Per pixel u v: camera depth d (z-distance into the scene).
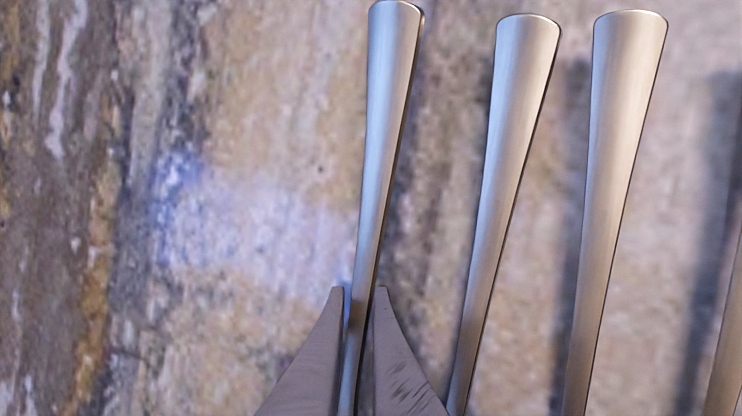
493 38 0.178
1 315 0.274
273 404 0.130
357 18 0.195
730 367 0.140
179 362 0.232
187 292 0.229
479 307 0.164
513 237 0.177
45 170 0.259
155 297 0.236
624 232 0.165
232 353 0.222
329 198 0.202
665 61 0.159
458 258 0.185
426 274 0.189
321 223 0.204
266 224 0.213
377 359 0.148
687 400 0.160
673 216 0.160
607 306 0.167
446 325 0.187
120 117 0.240
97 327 0.250
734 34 0.153
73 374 0.256
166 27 0.228
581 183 0.169
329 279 0.204
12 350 0.272
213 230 0.223
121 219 0.242
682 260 0.159
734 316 0.138
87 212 0.249
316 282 0.206
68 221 0.254
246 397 0.220
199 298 0.227
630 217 0.164
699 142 0.157
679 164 0.159
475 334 0.165
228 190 0.219
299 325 0.209
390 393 0.135
